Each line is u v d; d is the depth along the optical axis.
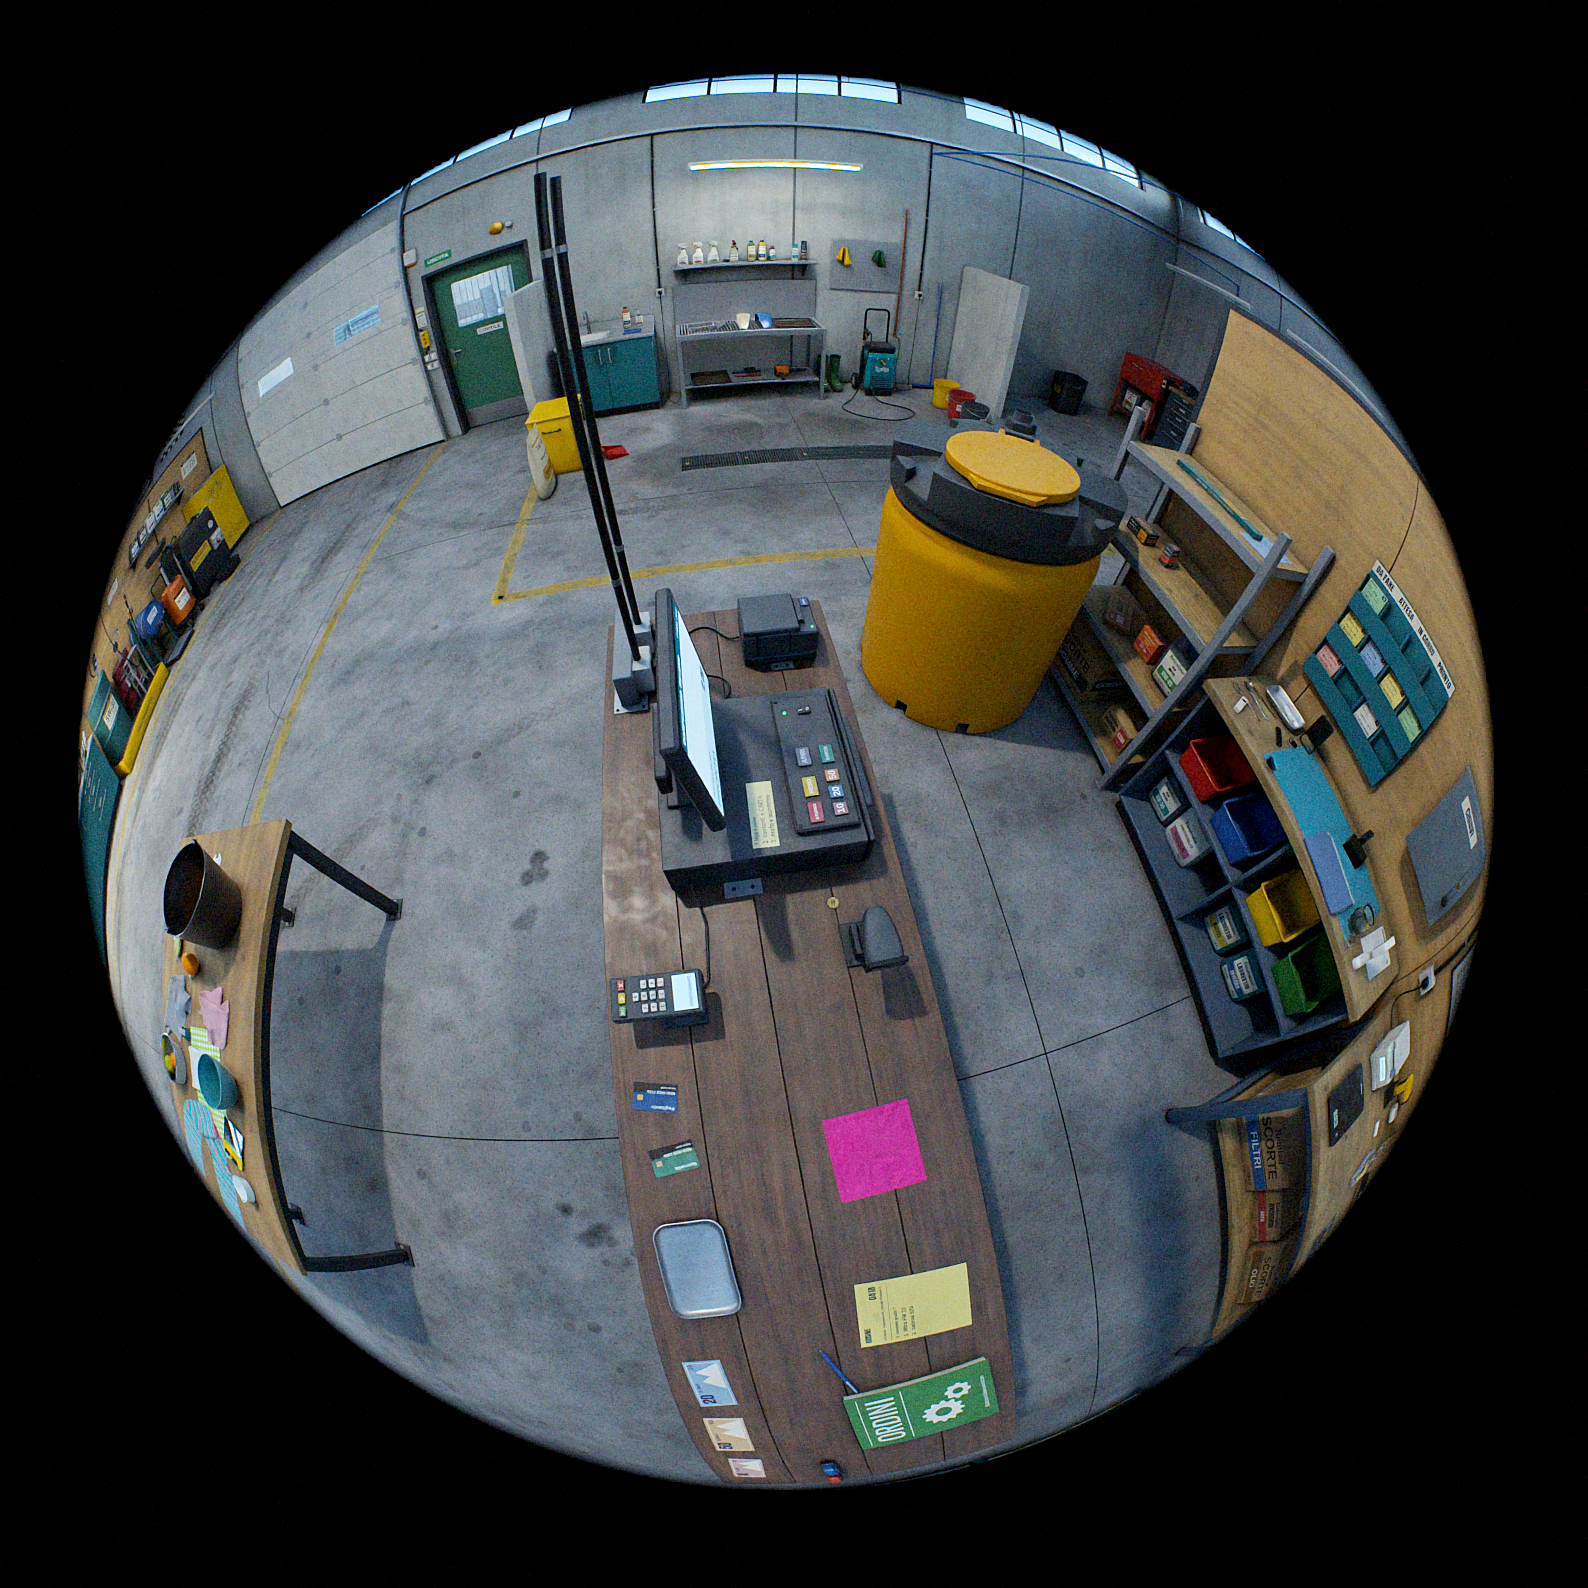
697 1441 0.459
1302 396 0.963
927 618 2.067
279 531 4.096
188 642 3.185
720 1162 0.833
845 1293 0.697
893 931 0.901
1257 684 1.574
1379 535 0.887
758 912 1.092
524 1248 1.338
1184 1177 1.422
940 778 2.396
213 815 2.192
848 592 3.075
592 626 2.911
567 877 2.118
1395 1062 0.713
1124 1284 1.204
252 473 3.858
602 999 1.863
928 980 1.018
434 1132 1.532
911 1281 0.705
